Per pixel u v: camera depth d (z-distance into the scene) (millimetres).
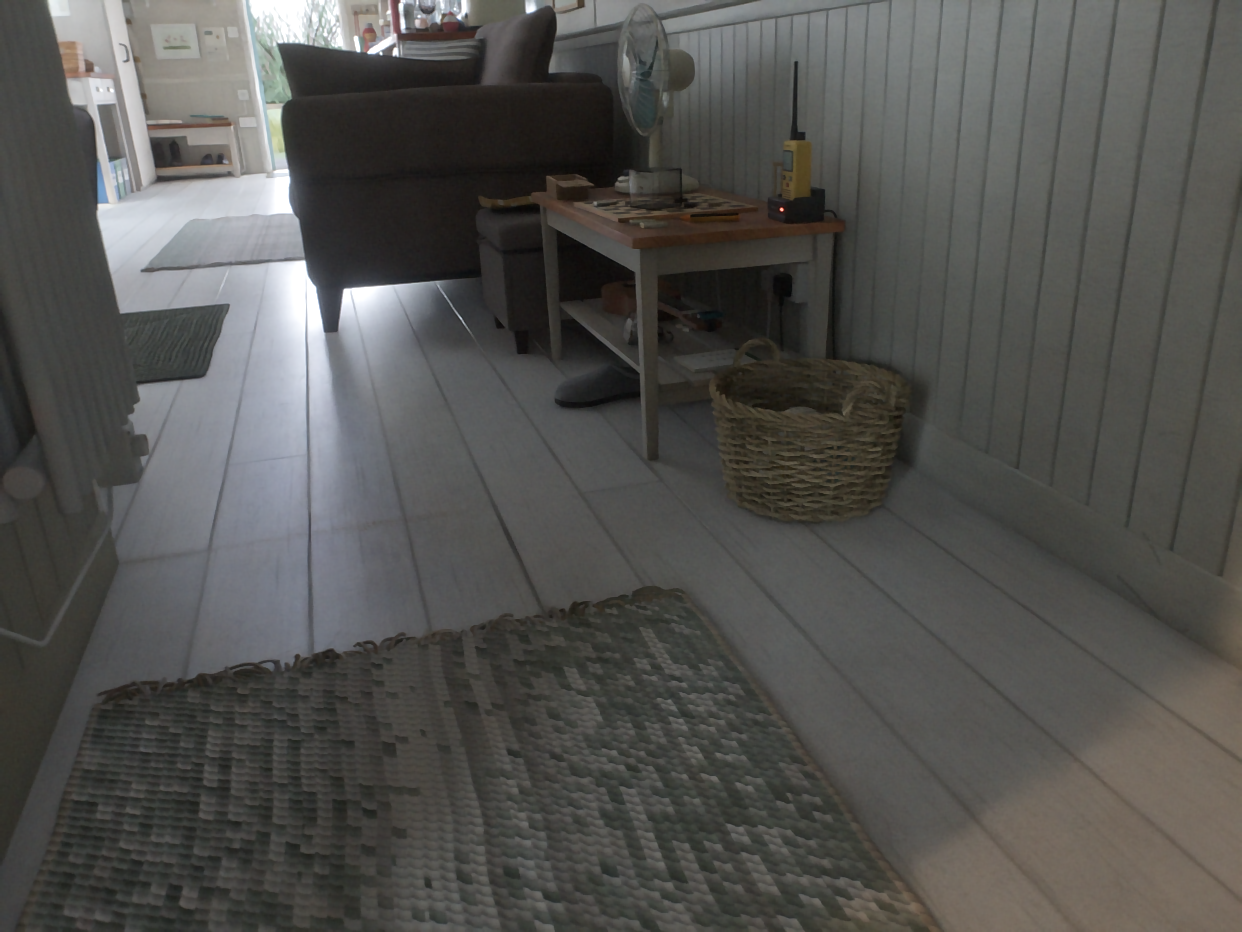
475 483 1801
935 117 1594
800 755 1039
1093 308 1320
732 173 2401
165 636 1328
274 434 2098
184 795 1013
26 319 950
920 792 991
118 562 1537
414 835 950
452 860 915
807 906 850
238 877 906
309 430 2115
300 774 1038
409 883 890
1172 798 970
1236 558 1158
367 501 1740
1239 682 1146
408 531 1619
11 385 1061
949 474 1688
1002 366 1520
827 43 1885
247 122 8795
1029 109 1384
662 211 1948
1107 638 1243
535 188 2992
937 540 1518
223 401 2337
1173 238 1181
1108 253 1281
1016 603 1332
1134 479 1297
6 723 1006
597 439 1999
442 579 1455
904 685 1164
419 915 857
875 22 1720
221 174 8719
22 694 1059
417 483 1811
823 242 1826
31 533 1174
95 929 855
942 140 1585
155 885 900
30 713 1072
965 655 1219
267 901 878
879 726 1093
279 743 1092
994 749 1049
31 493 997
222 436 2098
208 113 8704
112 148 7522
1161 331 1222
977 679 1170
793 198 1788
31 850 957
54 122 1156
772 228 1764
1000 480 1556
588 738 1079
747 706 1123
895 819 956
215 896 884
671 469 1832
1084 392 1359
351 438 2057
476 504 1710
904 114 1675
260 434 2101
